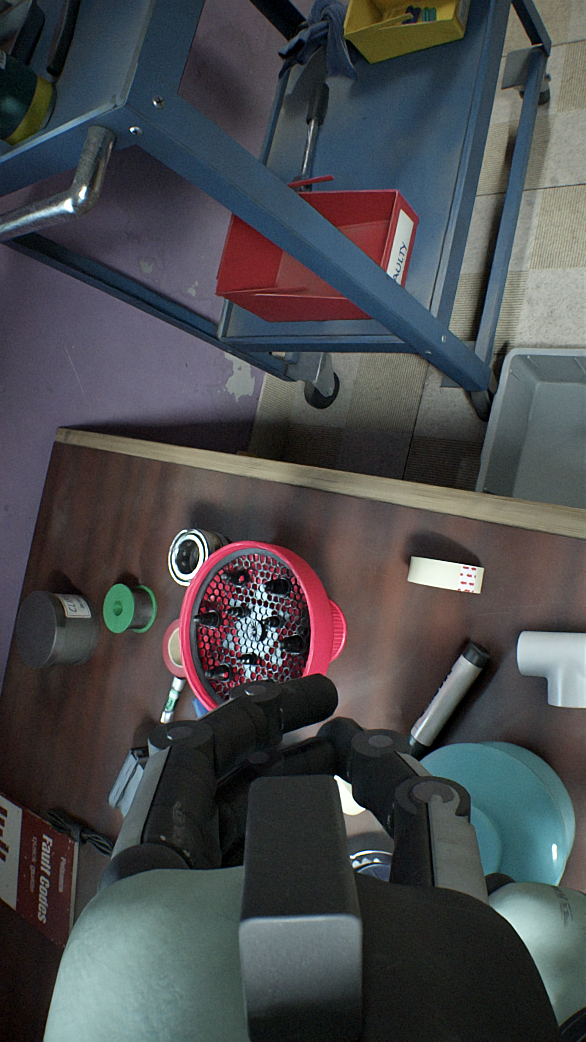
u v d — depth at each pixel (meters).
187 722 0.172
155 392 1.045
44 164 0.514
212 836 0.162
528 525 0.466
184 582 0.566
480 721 0.469
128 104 0.401
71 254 0.810
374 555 0.546
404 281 0.817
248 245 0.908
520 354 0.895
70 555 0.840
